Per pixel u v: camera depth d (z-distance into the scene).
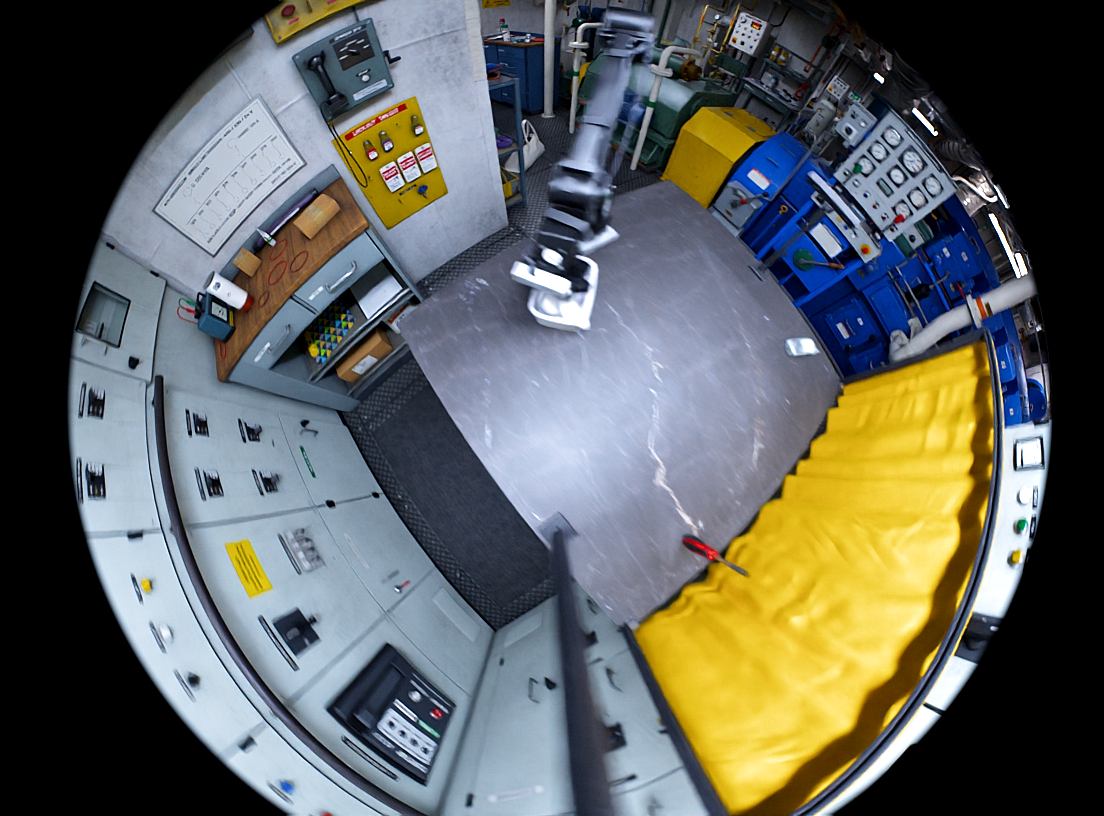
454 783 0.248
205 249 0.375
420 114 0.630
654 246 0.685
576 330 0.630
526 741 0.373
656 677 0.349
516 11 0.984
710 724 0.191
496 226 1.550
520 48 1.133
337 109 0.360
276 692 0.177
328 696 0.277
